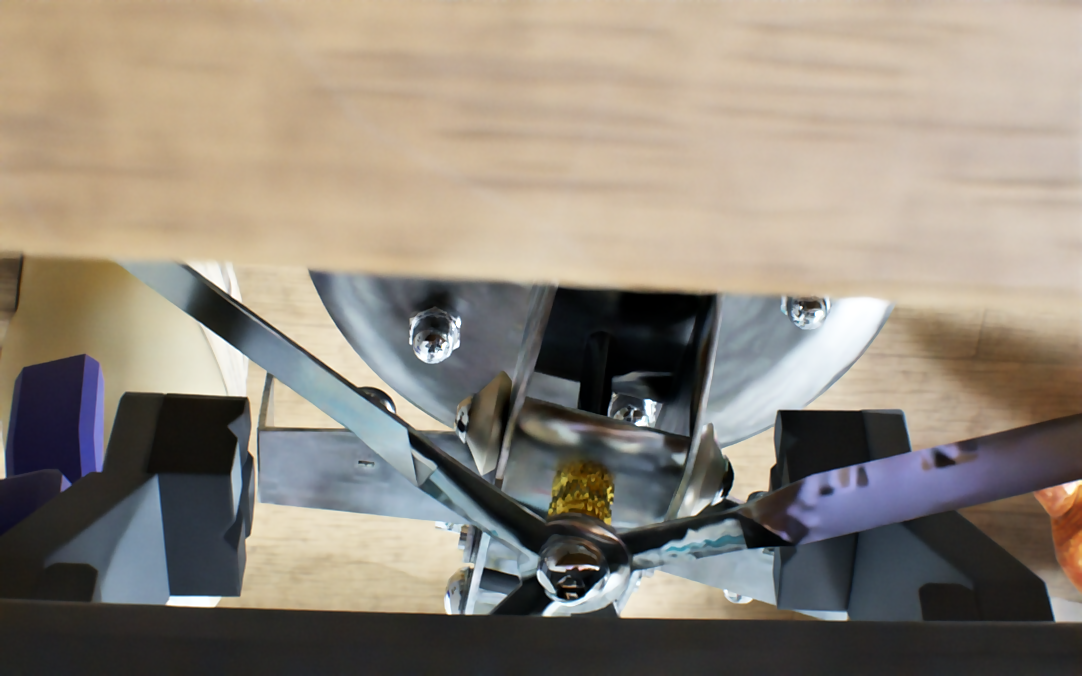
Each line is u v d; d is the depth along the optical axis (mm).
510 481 252
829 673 207
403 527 545
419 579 552
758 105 79
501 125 78
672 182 80
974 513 564
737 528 235
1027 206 82
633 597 562
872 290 83
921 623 214
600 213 80
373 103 77
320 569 547
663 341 277
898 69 79
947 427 552
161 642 209
